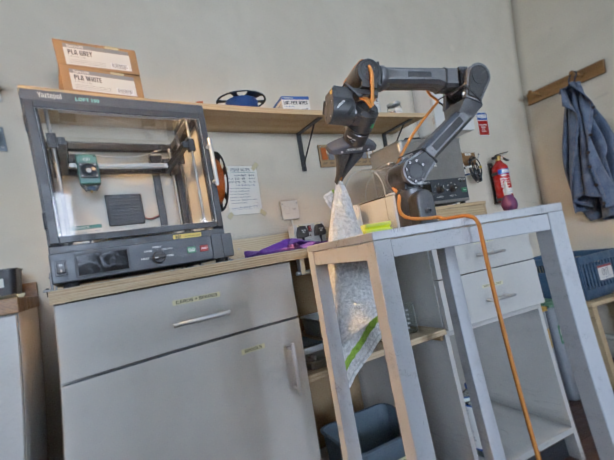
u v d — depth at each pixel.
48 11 1.435
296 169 1.825
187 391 0.906
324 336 0.967
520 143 2.692
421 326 1.419
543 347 1.607
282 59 1.866
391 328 0.668
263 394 0.990
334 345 0.956
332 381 0.959
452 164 1.603
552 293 0.829
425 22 2.382
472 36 2.576
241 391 0.964
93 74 1.262
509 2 2.788
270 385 1.001
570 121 2.399
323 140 1.923
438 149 0.922
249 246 1.636
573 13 2.514
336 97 0.855
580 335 0.797
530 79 2.719
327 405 1.713
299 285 1.722
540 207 0.804
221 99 1.687
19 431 0.809
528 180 2.684
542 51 2.653
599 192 2.310
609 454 0.798
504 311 1.476
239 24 1.779
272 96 1.813
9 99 1.344
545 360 1.610
